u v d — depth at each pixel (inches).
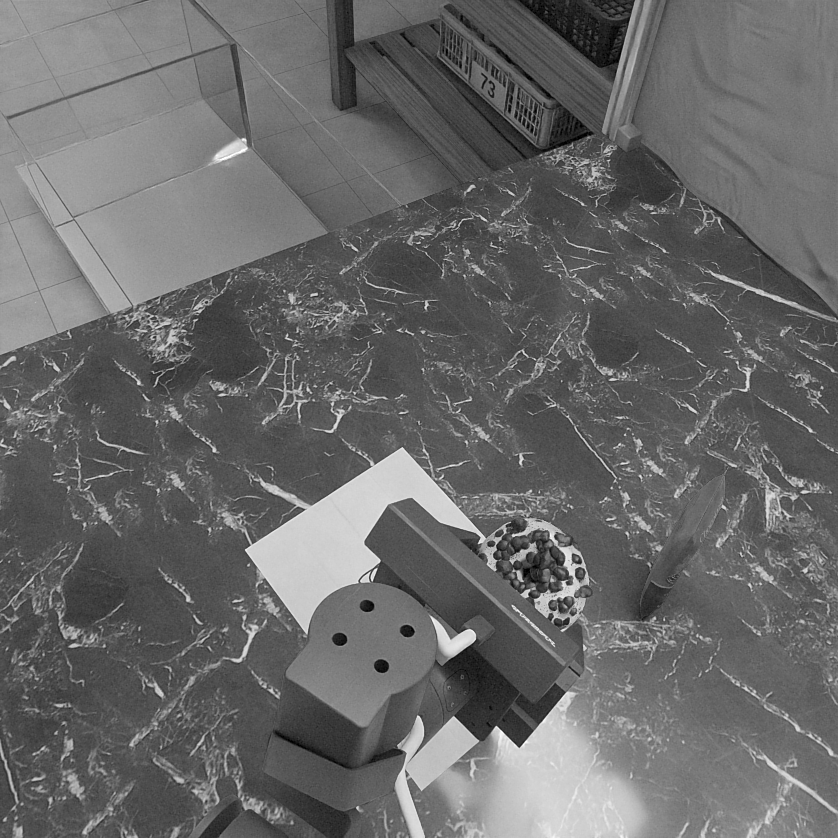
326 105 101.79
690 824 27.89
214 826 14.67
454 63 91.51
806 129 38.77
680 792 28.46
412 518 17.10
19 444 35.83
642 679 30.69
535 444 36.62
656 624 31.95
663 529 34.35
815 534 34.42
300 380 38.30
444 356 39.38
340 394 37.90
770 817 28.09
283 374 38.47
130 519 33.90
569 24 59.15
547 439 36.79
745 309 41.73
